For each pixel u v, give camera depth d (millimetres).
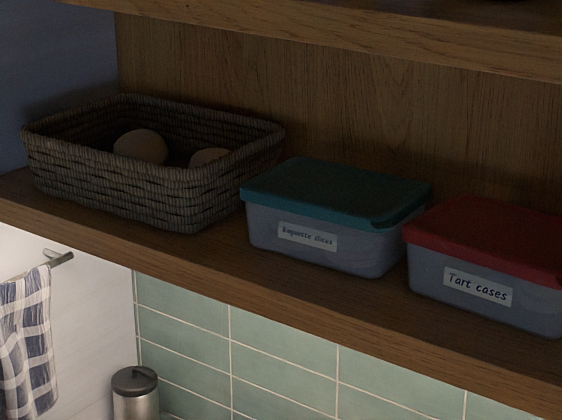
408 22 811
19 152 1337
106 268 1537
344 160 1257
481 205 1027
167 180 1101
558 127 1068
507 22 782
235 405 1537
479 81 1107
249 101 1321
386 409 1349
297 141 1293
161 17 975
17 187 1273
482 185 1148
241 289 1032
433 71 1138
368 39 839
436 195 1190
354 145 1240
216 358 1528
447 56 799
